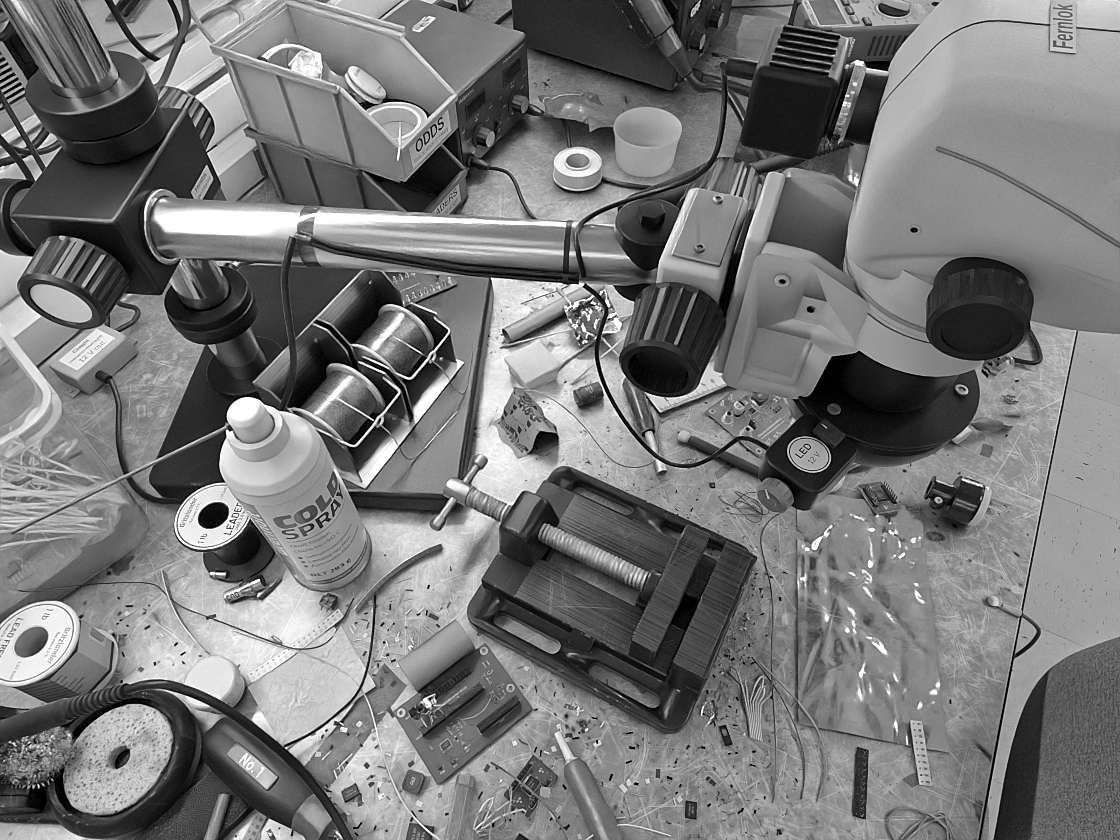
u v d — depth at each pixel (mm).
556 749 524
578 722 534
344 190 789
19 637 515
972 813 501
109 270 450
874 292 381
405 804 505
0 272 696
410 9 896
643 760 520
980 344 330
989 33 302
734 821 498
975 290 315
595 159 866
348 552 567
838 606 582
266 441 456
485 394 701
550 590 562
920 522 622
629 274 454
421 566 603
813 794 507
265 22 751
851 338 414
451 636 543
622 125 904
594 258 450
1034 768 550
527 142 920
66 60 425
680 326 407
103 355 697
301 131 750
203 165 525
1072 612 1416
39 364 726
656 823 498
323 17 757
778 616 577
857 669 554
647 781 512
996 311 313
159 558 608
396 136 771
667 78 953
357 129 709
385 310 658
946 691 545
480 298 735
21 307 707
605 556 553
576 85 989
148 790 489
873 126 366
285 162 800
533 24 995
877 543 612
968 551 607
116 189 454
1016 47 294
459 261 458
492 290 757
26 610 524
